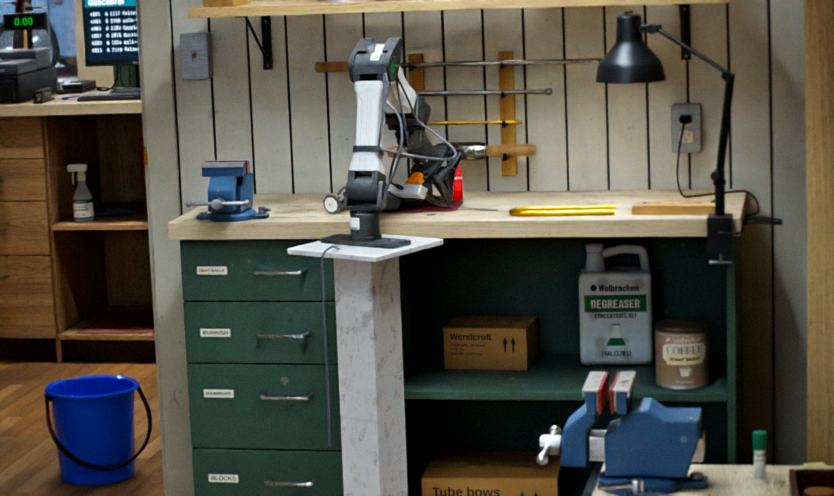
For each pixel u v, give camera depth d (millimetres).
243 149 5221
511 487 4868
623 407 2603
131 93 7447
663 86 4952
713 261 4550
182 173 5269
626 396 2602
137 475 6041
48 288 7546
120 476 5981
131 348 7563
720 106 4928
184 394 5349
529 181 5067
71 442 5944
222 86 5207
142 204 7934
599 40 4969
